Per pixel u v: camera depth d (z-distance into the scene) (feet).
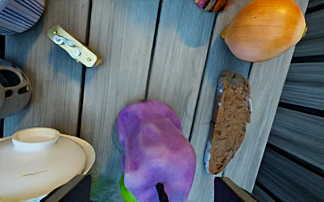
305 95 1.044
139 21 0.630
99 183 0.718
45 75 0.584
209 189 0.902
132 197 0.567
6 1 0.344
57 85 0.601
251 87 0.835
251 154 0.932
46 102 0.603
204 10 0.689
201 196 0.897
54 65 0.585
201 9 0.685
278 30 0.513
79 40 0.543
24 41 0.548
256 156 0.946
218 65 0.760
